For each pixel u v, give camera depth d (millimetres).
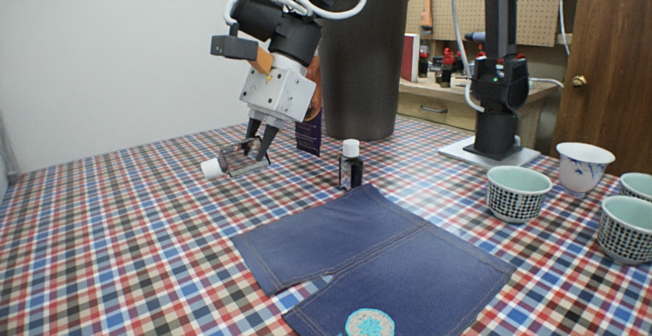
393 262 366
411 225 431
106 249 405
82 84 667
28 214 487
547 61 1644
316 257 379
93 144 715
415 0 2021
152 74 747
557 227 412
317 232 424
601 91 1303
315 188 543
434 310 301
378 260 370
